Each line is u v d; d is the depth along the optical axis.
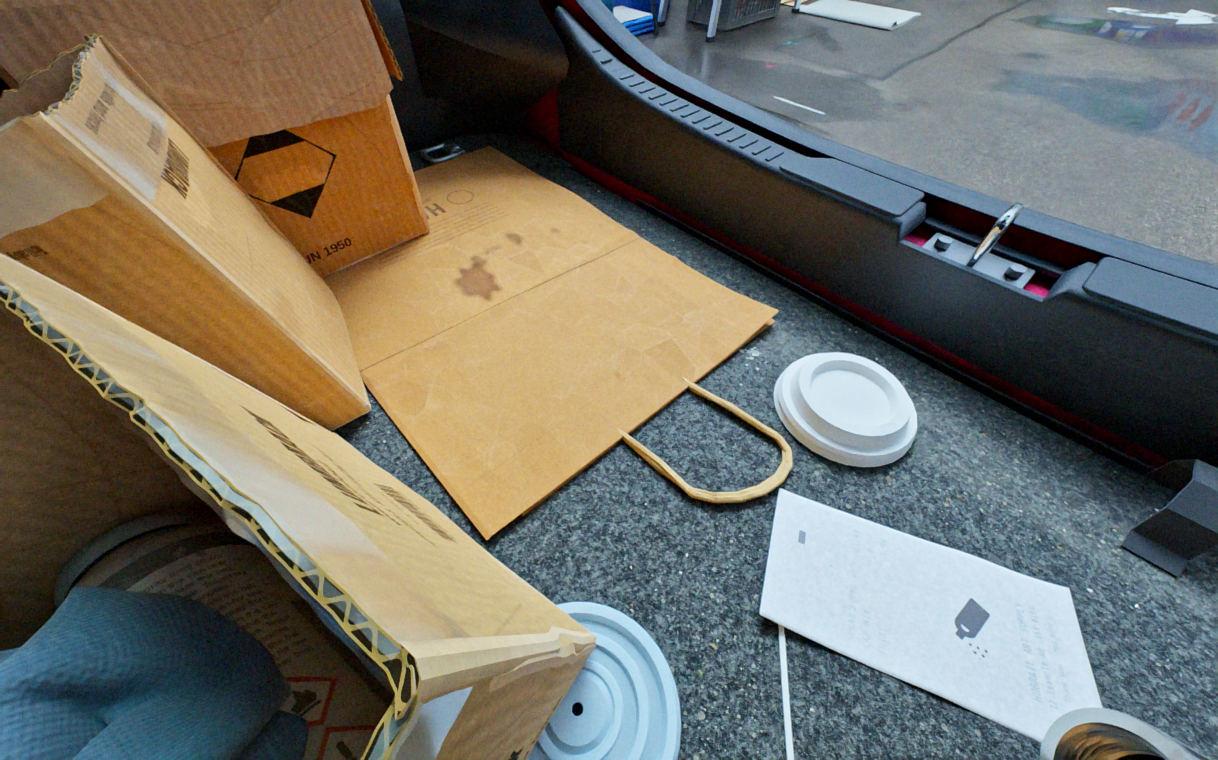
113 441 0.200
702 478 0.304
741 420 0.334
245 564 0.204
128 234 0.201
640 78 0.484
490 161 0.563
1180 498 0.274
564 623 0.210
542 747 0.210
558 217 0.489
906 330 0.399
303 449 0.176
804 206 0.399
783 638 0.245
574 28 0.485
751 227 0.446
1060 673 0.240
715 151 0.432
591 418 0.327
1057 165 1.750
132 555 0.193
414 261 0.437
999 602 0.260
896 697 0.231
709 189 0.458
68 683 0.135
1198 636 0.255
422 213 0.451
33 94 0.247
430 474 0.301
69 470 0.192
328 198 0.386
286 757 0.143
